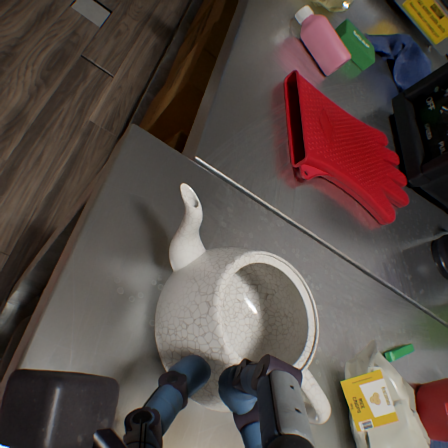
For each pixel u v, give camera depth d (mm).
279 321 358
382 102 761
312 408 305
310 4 723
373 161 598
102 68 1398
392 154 657
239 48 523
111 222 320
